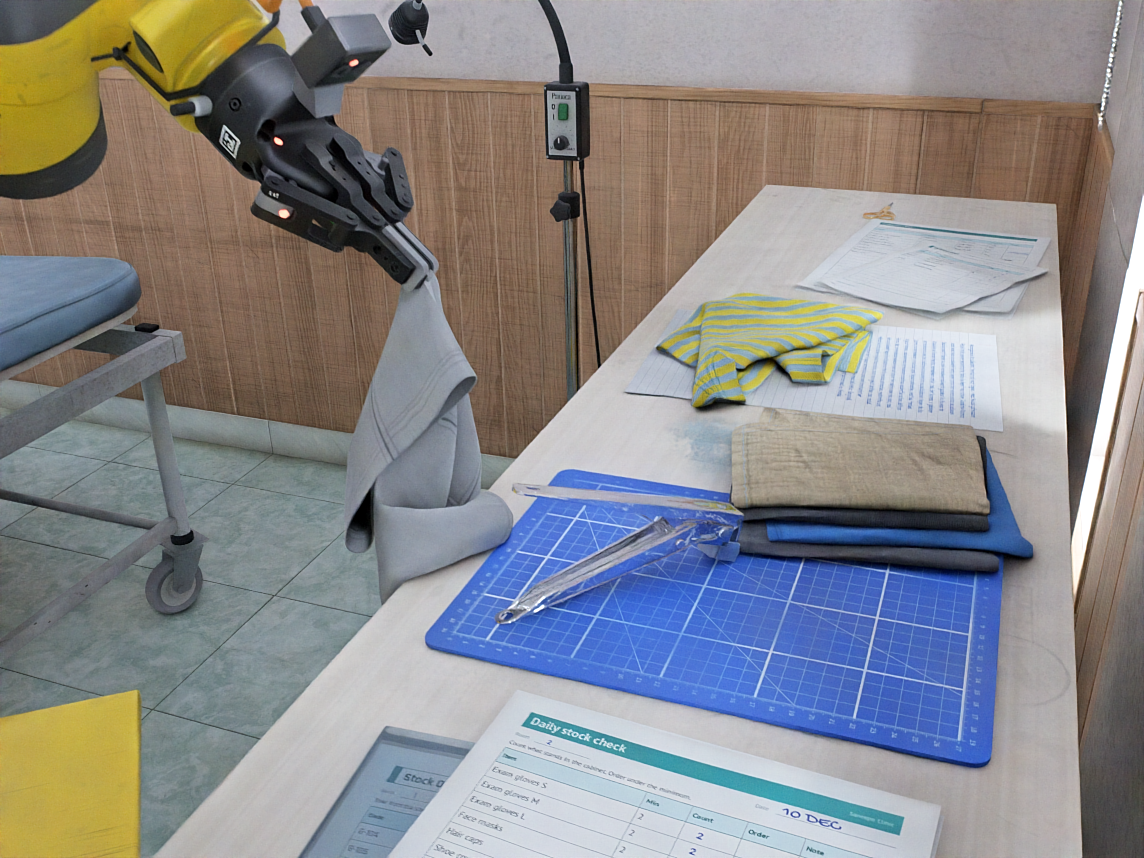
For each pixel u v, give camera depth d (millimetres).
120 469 2974
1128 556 934
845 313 1011
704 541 666
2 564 2557
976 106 2050
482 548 698
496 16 2315
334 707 576
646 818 493
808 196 1501
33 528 2702
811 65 2135
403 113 2474
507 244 2518
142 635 2297
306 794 520
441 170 2499
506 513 711
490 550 710
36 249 3037
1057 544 701
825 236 1328
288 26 2495
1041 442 829
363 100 2495
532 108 2364
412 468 695
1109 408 1507
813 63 2132
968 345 1003
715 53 2190
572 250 1970
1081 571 1206
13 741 831
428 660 610
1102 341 1185
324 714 571
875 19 2061
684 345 998
